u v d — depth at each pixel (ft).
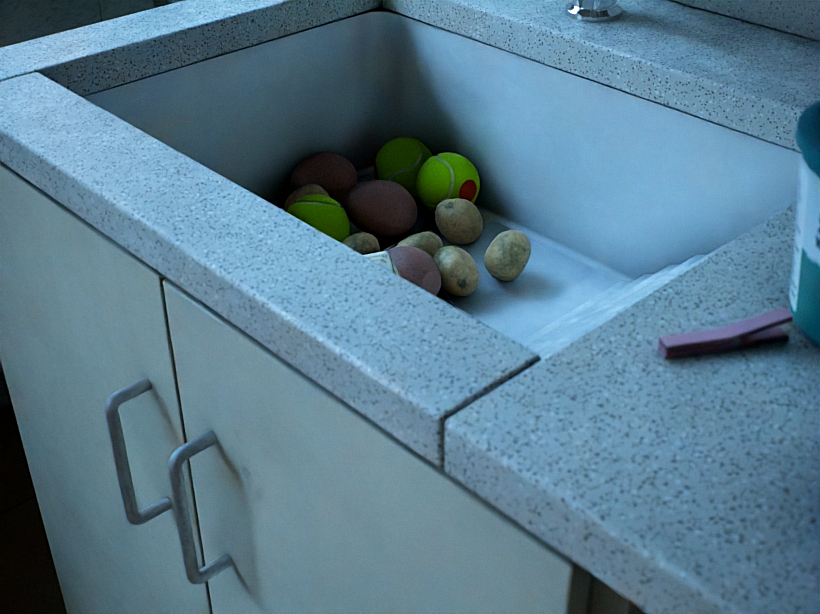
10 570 5.291
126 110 3.227
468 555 1.817
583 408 1.727
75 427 3.142
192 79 3.347
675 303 1.983
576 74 3.228
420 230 3.640
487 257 3.345
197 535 2.743
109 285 2.529
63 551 3.795
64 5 5.596
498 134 3.587
